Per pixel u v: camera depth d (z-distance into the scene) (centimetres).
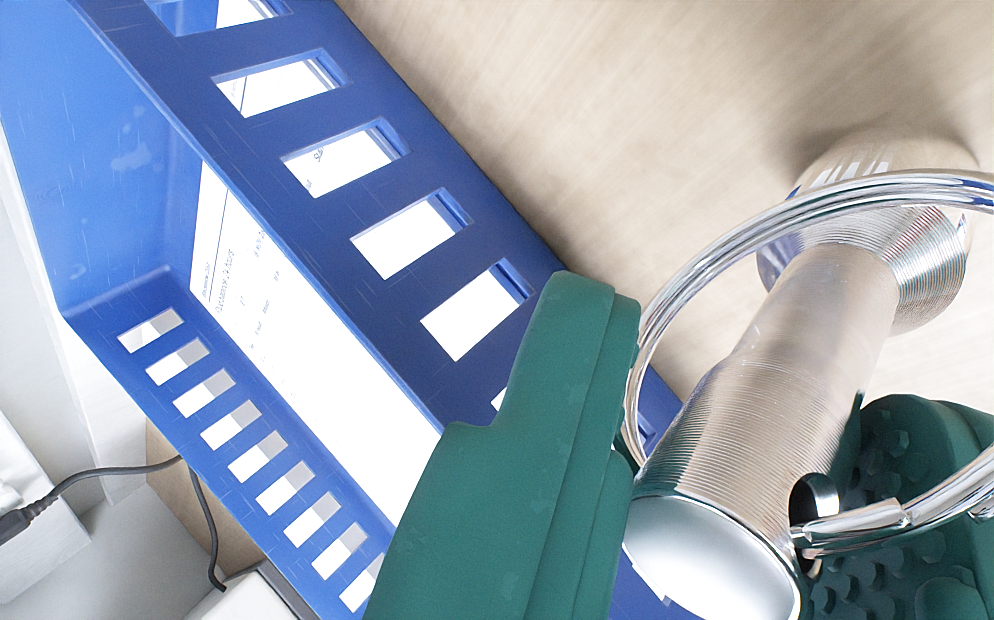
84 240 28.2
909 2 9.2
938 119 9.8
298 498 34.1
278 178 12.9
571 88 13.6
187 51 13.2
